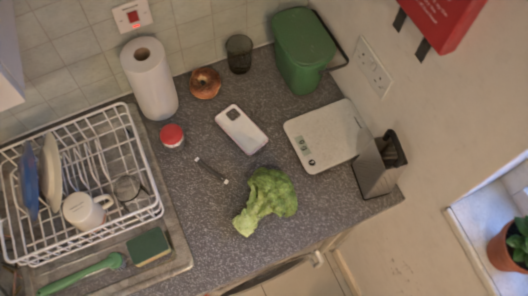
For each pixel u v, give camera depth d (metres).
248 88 1.182
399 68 0.868
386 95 0.962
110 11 0.885
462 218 0.855
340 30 1.055
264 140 1.110
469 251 0.830
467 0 0.559
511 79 0.582
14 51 0.575
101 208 0.961
